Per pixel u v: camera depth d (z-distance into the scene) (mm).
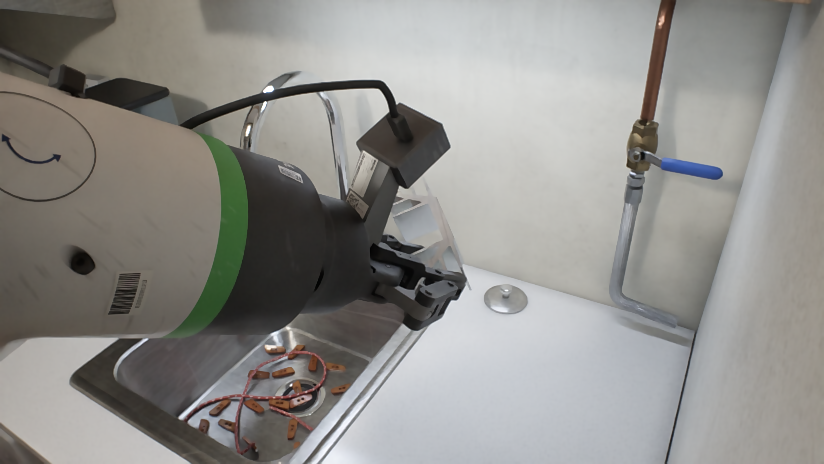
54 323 210
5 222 178
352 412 715
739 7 588
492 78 778
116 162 210
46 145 191
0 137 179
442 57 801
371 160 351
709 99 650
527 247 893
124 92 984
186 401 943
